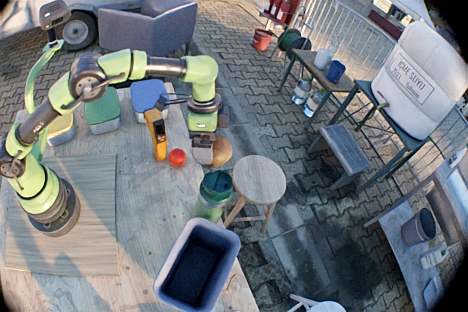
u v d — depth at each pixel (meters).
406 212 1.594
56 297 0.418
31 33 2.500
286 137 2.069
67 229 0.519
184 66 0.372
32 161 0.397
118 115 0.739
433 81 1.005
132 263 0.544
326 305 0.837
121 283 0.503
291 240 1.496
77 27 2.072
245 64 2.692
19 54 2.122
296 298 1.152
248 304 0.538
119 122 0.780
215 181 0.485
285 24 2.605
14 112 1.588
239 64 2.658
